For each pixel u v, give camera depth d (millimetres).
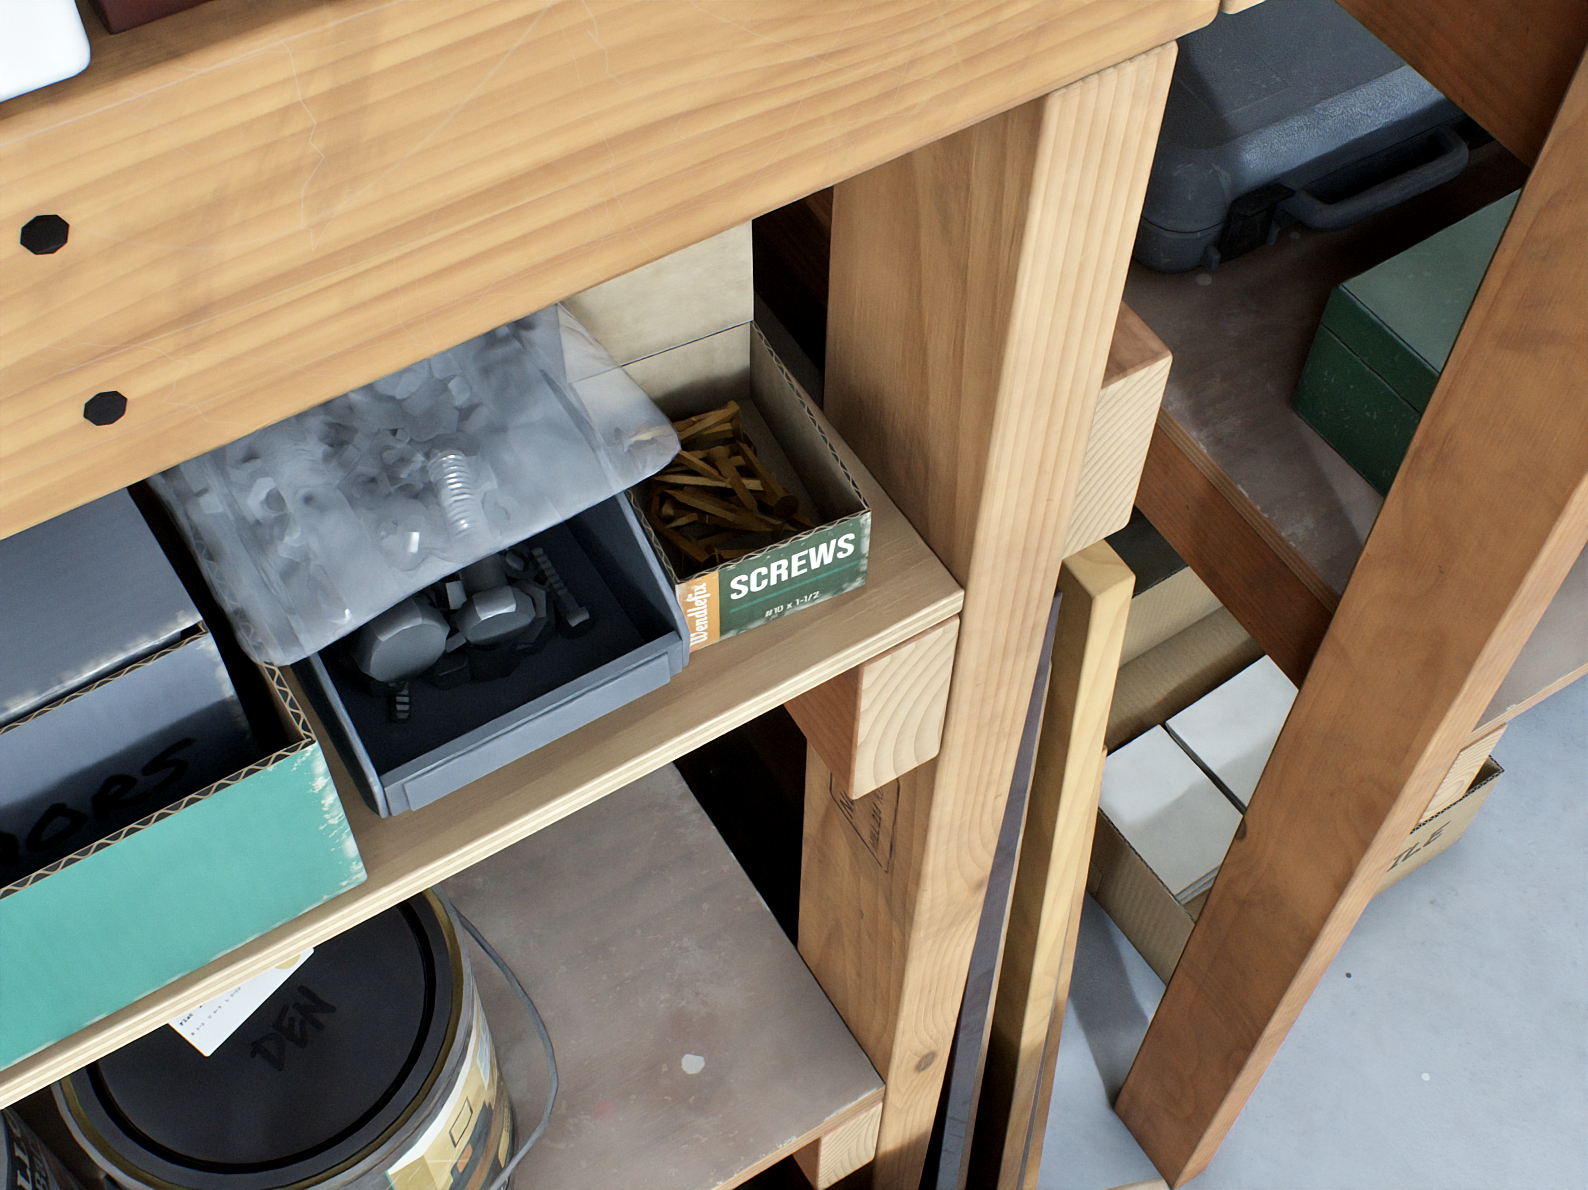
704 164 392
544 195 374
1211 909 1379
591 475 557
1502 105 856
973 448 556
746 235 584
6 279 320
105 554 483
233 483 620
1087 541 646
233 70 314
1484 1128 1734
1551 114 834
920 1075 977
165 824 470
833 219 571
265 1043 771
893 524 619
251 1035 773
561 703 538
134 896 485
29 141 303
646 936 1006
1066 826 865
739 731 1137
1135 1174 1706
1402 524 986
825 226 676
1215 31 1263
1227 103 1224
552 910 1013
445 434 619
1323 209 1249
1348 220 1251
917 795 732
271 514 603
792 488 623
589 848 1034
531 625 577
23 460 351
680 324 601
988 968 959
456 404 606
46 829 493
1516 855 1889
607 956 999
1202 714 1944
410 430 601
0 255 316
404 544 571
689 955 1000
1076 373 538
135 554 484
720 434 616
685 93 374
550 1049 840
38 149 305
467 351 627
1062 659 755
